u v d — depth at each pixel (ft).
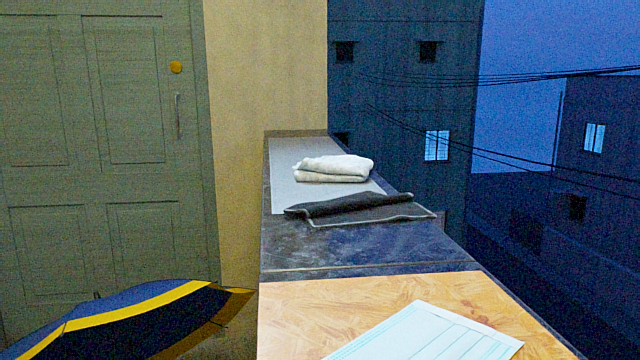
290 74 5.557
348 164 2.878
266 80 5.543
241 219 5.951
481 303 1.343
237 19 5.331
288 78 5.567
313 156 3.819
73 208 5.792
